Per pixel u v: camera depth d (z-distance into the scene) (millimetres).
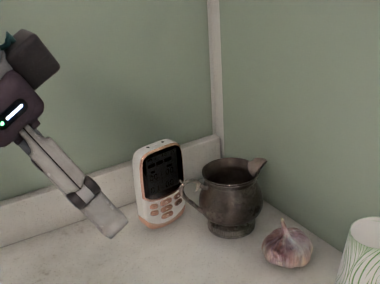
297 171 649
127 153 728
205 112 773
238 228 657
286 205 689
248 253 629
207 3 713
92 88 665
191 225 690
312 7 544
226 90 737
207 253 634
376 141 520
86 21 628
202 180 794
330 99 562
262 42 636
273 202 713
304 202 653
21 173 654
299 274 587
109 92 680
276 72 630
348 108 542
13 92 250
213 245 648
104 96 678
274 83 640
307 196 645
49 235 683
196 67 736
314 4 541
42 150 273
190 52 722
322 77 563
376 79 497
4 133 254
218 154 798
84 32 632
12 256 644
